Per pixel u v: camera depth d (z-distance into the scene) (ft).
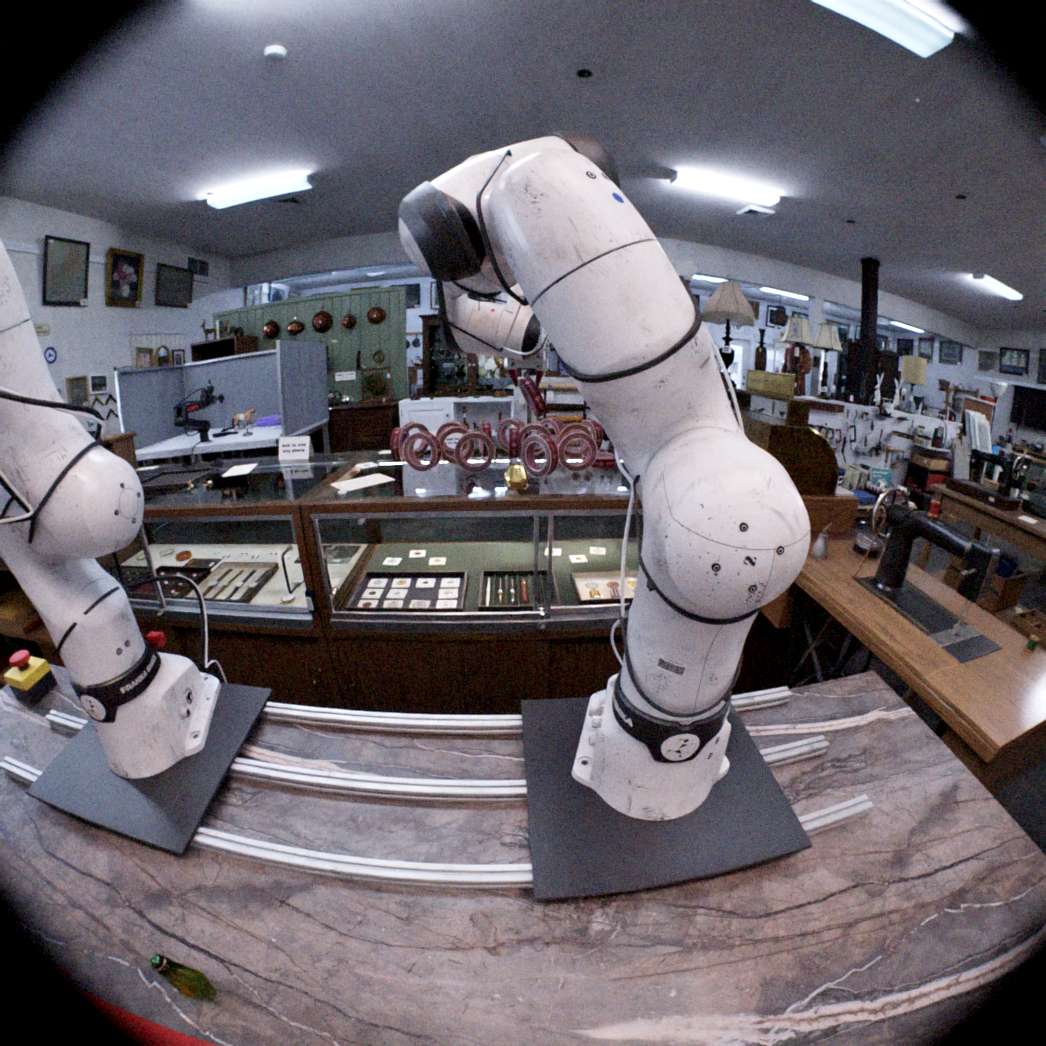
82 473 0.910
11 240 5.754
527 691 3.791
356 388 12.155
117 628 1.168
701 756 1.292
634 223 0.859
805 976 0.747
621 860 1.178
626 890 1.075
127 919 0.725
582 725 1.800
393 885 1.122
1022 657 1.814
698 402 1.115
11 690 1.365
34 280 6.990
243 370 9.894
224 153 7.941
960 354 23.815
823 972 0.742
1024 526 4.490
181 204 10.131
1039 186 5.199
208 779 1.295
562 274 0.886
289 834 1.235
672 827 1.287
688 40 5.105
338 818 1.346
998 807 1.058
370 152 9.976
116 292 10.607
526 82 7.049
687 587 0.861
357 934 0.933
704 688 1.165
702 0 3.976
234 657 3.562
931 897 0.844
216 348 11.134
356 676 3.614
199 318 16.289
